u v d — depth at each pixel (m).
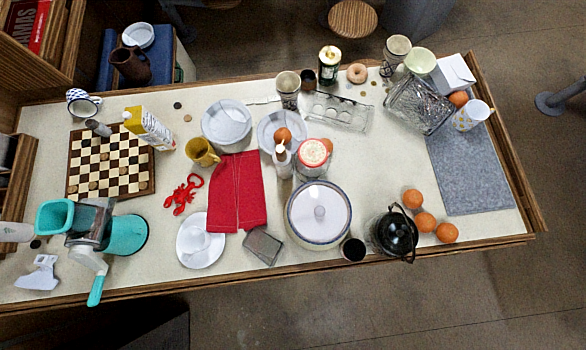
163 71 1.316
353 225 0.775
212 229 0.738
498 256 1.451
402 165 0.832
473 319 1.356
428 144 0.849
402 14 1.729
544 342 1.321
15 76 0.832
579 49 1.884
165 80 1.300
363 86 0.926
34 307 0.735
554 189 1.566
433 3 1.558
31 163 0.838
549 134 1.678
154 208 0.797
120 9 1.614
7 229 0.642
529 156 1.633
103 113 0.902
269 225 0.778
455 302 1.382
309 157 0.651
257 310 1.379
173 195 0.794
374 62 0.965
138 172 0.818
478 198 0.793
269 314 1.373
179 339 1.192
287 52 1.902
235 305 1.388
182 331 1.227
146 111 0.700
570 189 1.565
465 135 0.858
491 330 1.340
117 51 1.153
